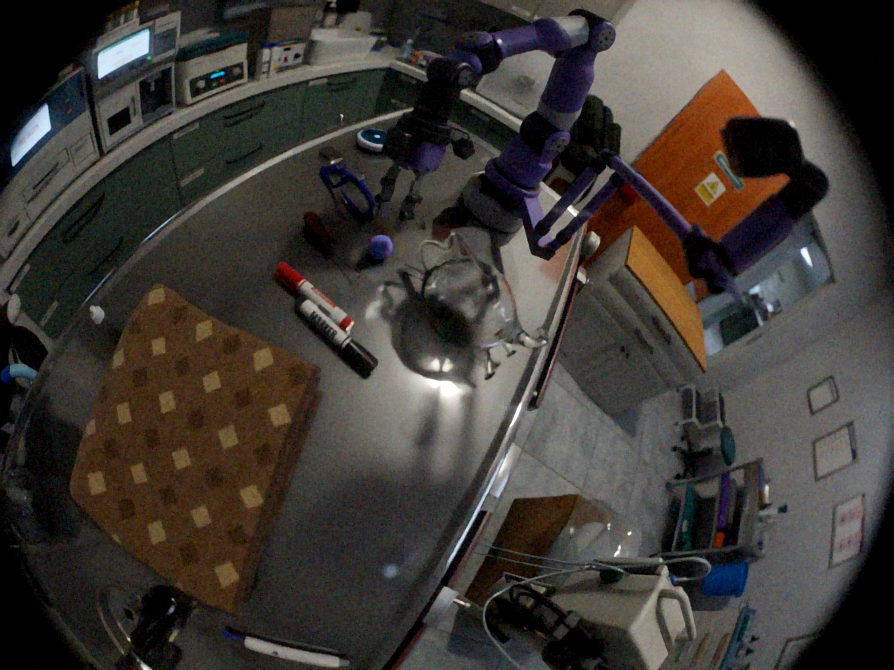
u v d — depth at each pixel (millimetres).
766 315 3240
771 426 1392
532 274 564
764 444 1392
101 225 477
